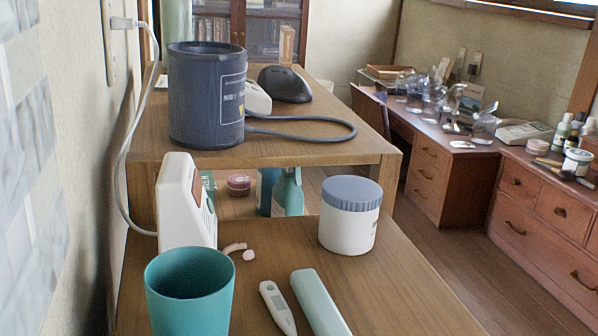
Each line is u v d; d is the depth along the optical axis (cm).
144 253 59.2
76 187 47.5
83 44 53.9
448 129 230.1
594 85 203.7
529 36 241.8
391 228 69.4
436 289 56.8
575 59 214.8
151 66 117.0
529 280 189.0
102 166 65.1
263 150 70.9
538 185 185.9
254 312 50.8
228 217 121.9
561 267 175.9
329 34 368.8
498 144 217.9
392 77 319.8
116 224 78.1
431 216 228.1
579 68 212.8
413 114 253.4
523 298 178.0
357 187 62.1
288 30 114.9
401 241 66.3
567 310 173.3
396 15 376.4
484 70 277.5
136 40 138.3
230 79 66.7
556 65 225.5
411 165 244.9
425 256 199.4
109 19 70.9
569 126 198.7
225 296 40.5
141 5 145.8
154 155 66.2
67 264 42.5
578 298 168.8
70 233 44.1
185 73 65.0
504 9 253.8
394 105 267.4
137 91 135.5
